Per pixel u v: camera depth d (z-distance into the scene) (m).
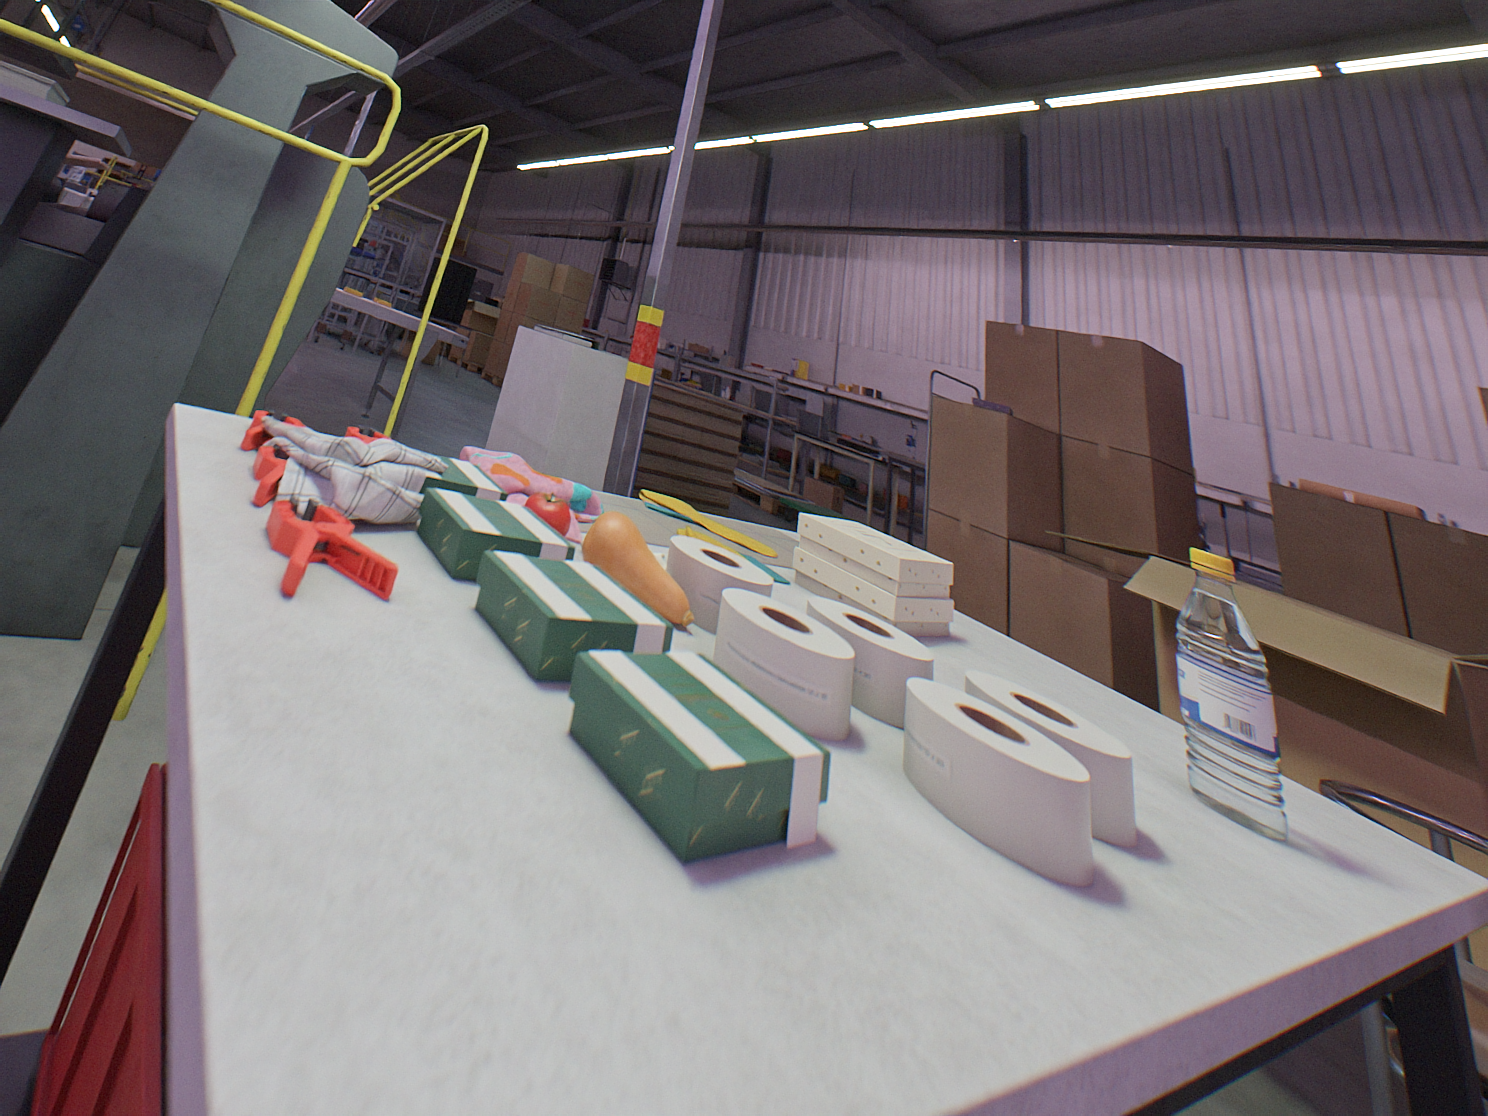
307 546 0.476
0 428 1.512
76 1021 0.564
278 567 0.477
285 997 0.204
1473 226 6.412
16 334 1.946
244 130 1.906
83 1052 0.527
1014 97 5.476
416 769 0.320
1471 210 6.461
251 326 2.273
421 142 25.833
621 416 2.554
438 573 0.557
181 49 22.001
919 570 0.855
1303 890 0.490
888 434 10.044
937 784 0.442
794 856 0.345
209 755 0.288
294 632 0.402
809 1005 0.260
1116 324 8.334
